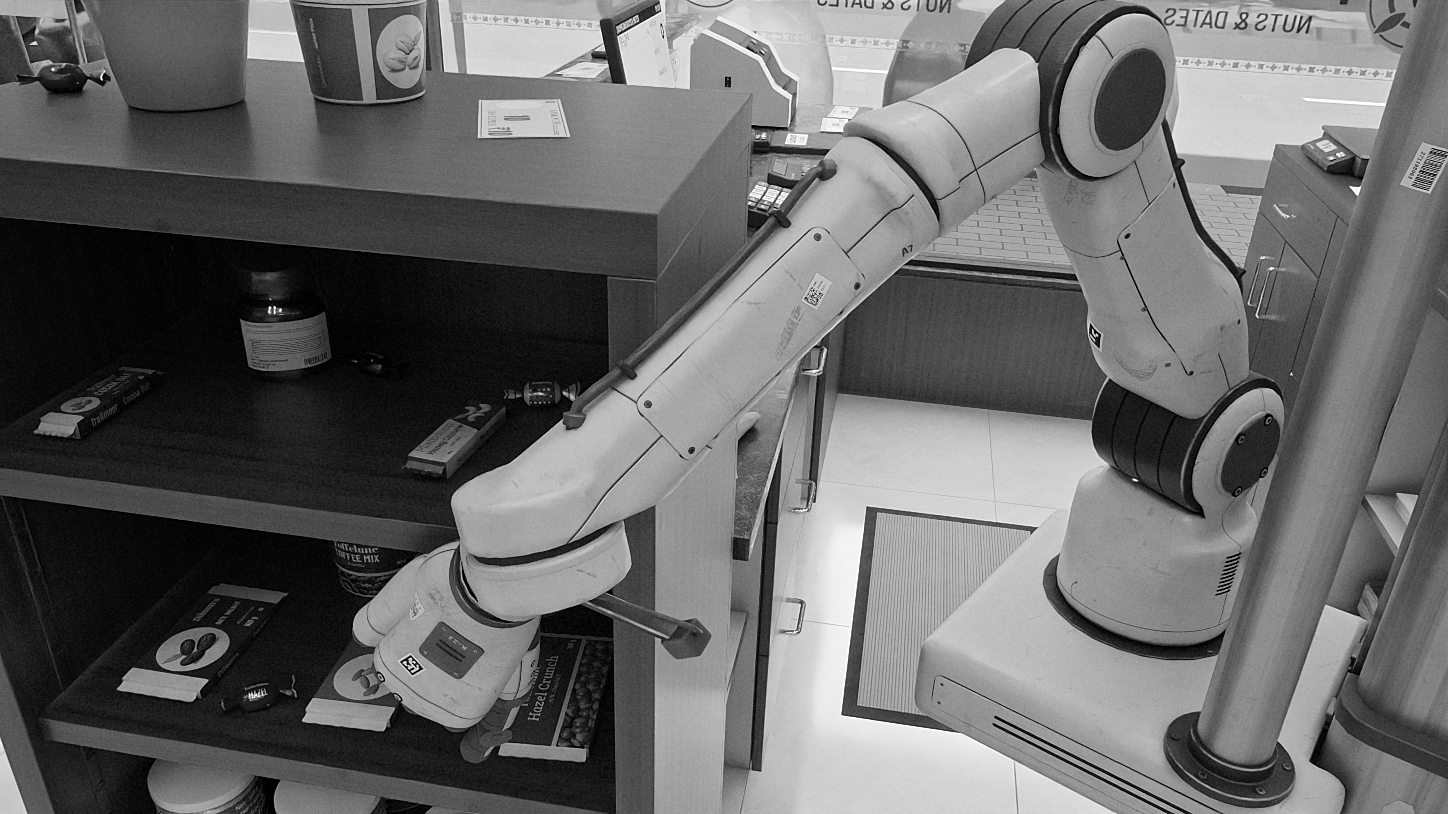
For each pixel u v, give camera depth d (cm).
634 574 73.5
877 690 226.8
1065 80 61.8
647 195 65.0
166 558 108.3
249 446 85.1
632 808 83.5
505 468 59.8
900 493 297.3
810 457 269.1
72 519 95.0
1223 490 86.0
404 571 71.0
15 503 88.4
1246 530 90.4
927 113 60.7
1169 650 91.8
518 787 88.1
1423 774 76.6
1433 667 75.2
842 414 337.5
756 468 128.2
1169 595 89.5
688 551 85.7
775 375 60.8
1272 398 85.2
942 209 61.3
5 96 82.5
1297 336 261.8
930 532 279.9
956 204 61.7
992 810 200.1
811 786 203.8
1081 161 64.3
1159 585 89.4
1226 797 77.2
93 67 93.1
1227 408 83.4
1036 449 321.7
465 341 104.0
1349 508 68.2
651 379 58.5
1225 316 78.9
